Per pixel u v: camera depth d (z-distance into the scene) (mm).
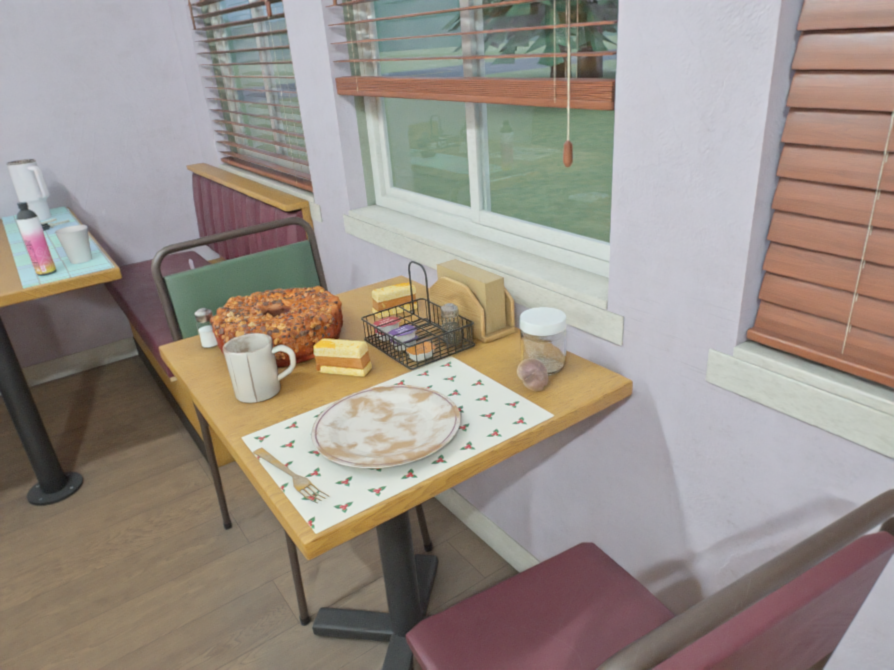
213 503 2053
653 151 972
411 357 1207
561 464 1412
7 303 1755
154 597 1712
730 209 898
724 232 916
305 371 1207
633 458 1216
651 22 910
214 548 1866
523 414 1019
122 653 1557
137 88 2777
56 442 2448
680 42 883
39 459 2081
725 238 918
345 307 1485
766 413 949
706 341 998
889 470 826
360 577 1727
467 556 1770
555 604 1041
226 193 2592
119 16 2658
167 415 2575
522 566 1680
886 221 762
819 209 821
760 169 849
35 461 2081
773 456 962
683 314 1019
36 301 2805
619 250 1088
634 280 1081
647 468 1193
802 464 926
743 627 578
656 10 898
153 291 2581
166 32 2774
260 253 1739
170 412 2595
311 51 1790
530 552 1638
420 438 969
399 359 1201
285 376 1194
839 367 843
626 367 1158
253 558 1818
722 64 844
